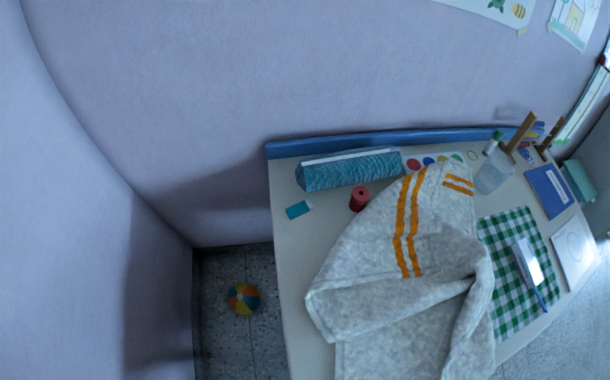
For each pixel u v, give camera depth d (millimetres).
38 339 128
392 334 279
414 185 412
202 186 544
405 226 343
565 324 552
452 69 358
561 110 460
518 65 340
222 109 380
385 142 474
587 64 289
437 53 331
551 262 307
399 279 316
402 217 357
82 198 323
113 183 431
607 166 485
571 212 371
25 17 114
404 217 356
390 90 393
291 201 417
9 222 141
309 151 466
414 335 274
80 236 302
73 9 161
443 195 409
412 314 276
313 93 383
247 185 567
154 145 412
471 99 422
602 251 712
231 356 678
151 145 411
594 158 576
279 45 304
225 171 513
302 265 350
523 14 237
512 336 243
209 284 839
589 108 438
